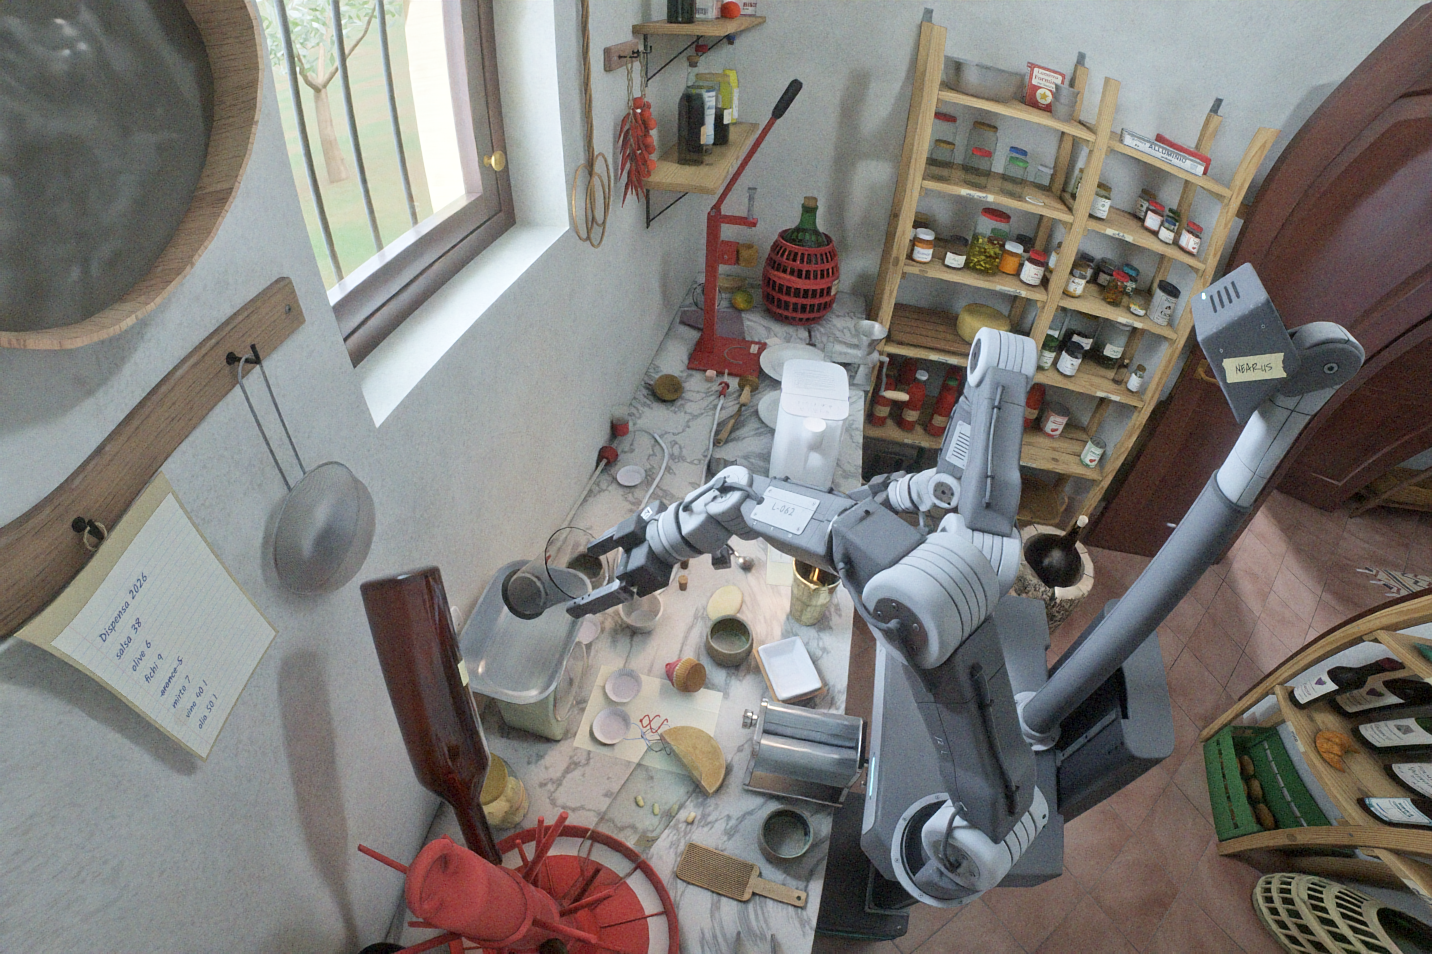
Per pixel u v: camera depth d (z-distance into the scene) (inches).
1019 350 30.51
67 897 11.69
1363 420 88.70
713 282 65.90
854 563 19.75
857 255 82.89
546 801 36.78
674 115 61.56
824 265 72.76
